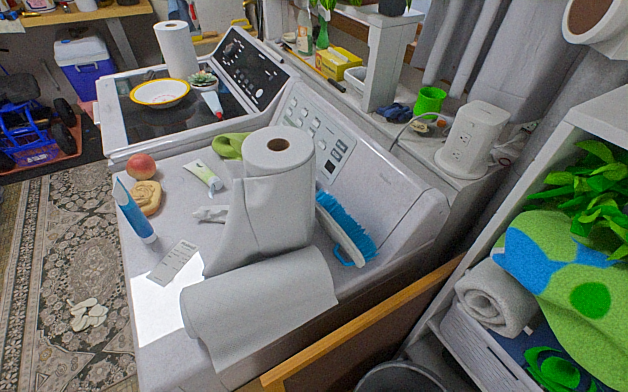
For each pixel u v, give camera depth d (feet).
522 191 1.629
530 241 1.537
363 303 2.618
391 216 2.232
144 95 3.770
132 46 9.079
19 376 4.280
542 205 1.730
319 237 2.458
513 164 2.690
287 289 1.858
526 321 1.706
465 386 3.359
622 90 1.441
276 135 1.909
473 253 2.097
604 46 1.722
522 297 1.677
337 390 3.574
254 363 2.183
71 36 7.559
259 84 3.787
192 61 3.883
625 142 1.188
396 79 3.334
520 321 1.657
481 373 2.604
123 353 4.515
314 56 4.703
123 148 3.090
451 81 3.184
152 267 2.236
